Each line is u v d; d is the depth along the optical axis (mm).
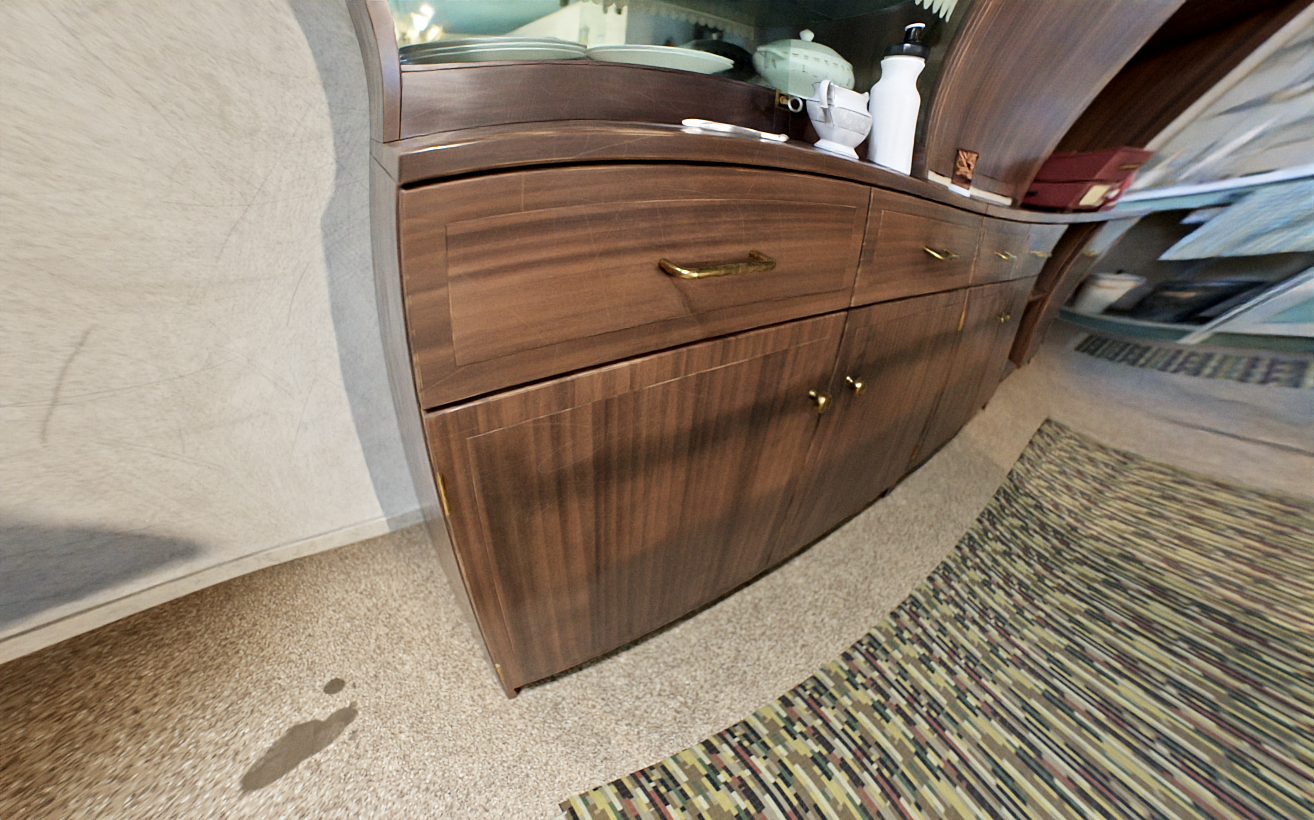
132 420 577
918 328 746
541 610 566
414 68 326
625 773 604
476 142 270
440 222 290
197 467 649
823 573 975
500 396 389
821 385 644
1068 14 806
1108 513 1123
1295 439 1585
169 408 589
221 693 618
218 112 473
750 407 575
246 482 715
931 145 787
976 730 642
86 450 576
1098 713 695
